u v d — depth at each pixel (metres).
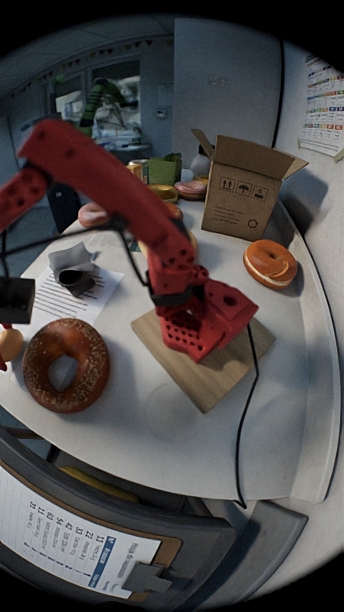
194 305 0.192
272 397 0.200
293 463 0.144
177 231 0.117
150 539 0.115
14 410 0.181
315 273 0.258
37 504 0.126
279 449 0.159
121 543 0.107
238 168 0.262
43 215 2.405
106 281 0.307
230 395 0.206
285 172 0.220
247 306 0.173
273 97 0.297
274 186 0.264
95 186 0.084
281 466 0.145
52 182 0.081
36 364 0.195
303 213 0.342
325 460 0.103
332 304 0.221
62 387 0.208
